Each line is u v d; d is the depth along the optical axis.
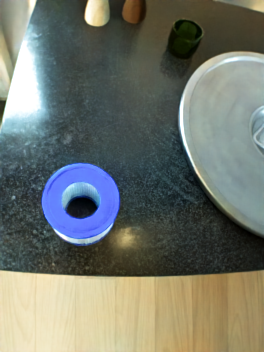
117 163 0.511
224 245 0.485
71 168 0.409
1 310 1.032
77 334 1.046
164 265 0.461
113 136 0.528
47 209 0.385
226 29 0.681
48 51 0.578
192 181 0.519
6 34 0.971
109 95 0.557
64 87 0.551
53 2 0.636
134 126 0.541
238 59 0.616
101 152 0.514
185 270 0.462
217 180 0.503
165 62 0.607
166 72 0.597
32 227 0.452
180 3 0.693
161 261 0.462
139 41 0.620
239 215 0.475
